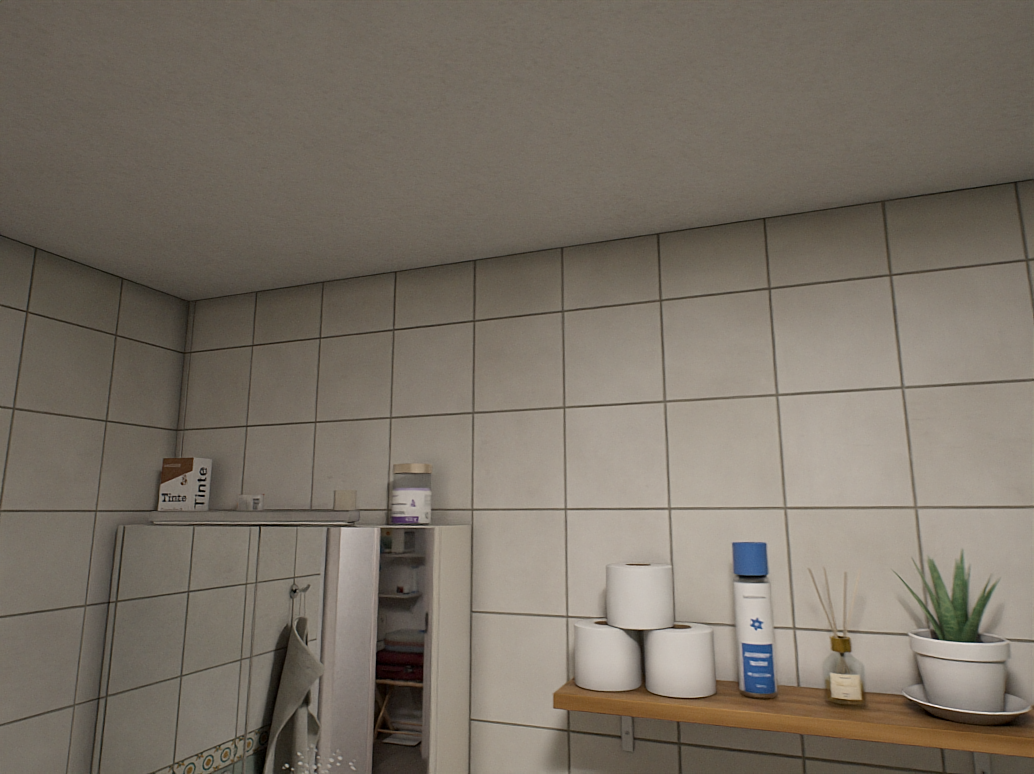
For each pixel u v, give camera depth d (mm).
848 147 1032
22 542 1343
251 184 1142
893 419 1141
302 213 1254
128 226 1308
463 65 840
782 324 1232
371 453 1492
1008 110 938
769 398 1217
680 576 1218
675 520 1238
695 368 1273
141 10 746
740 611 1080
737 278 1275
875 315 1179
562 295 1397
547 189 1163
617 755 1204
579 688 1112
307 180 1129
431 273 1518
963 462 1095
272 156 1053
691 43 802
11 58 824
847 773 1078
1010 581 1046
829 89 890
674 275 1319
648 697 1056
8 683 1301
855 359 1178
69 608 1423
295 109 930
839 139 1010
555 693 1084
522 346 1407
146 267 1527
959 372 1119
